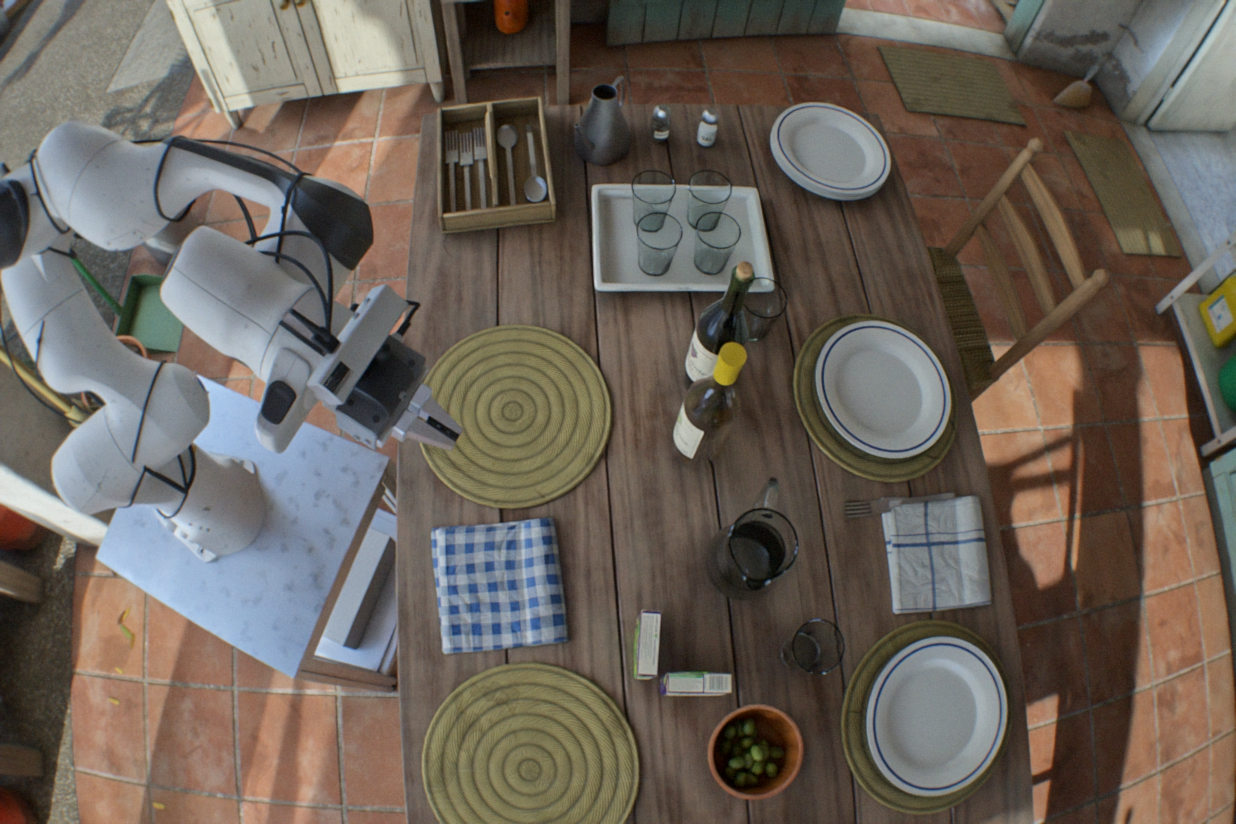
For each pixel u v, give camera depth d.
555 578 1.020
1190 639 1.755
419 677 0.966
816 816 0.915
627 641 1.003
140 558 1.069
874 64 2.568
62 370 0.705
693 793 0.925
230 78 2.030
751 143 1.362
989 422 1.999
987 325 2.128
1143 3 2.221
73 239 2.094
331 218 0.602
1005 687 0.986
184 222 1.961
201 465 0.926
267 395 0.523
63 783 1.430
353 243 0.627
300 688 1.626
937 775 0.918
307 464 1.154
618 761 0.933
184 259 0.517
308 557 1.096
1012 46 2.705
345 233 0.615
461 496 1.070
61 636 1.596
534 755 0.930
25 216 0.575
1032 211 2.341
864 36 2.639
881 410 1.145
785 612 1.029
